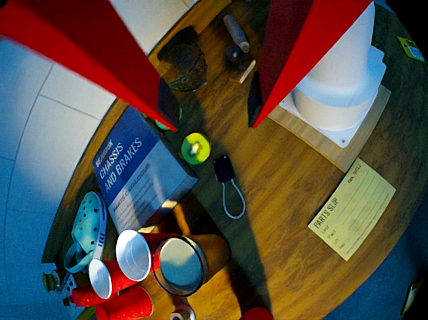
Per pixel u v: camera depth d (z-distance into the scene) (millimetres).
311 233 226
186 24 398
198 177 343
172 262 222
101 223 439
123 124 442
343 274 186
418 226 467
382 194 177
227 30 387
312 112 208
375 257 165
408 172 156
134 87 55
